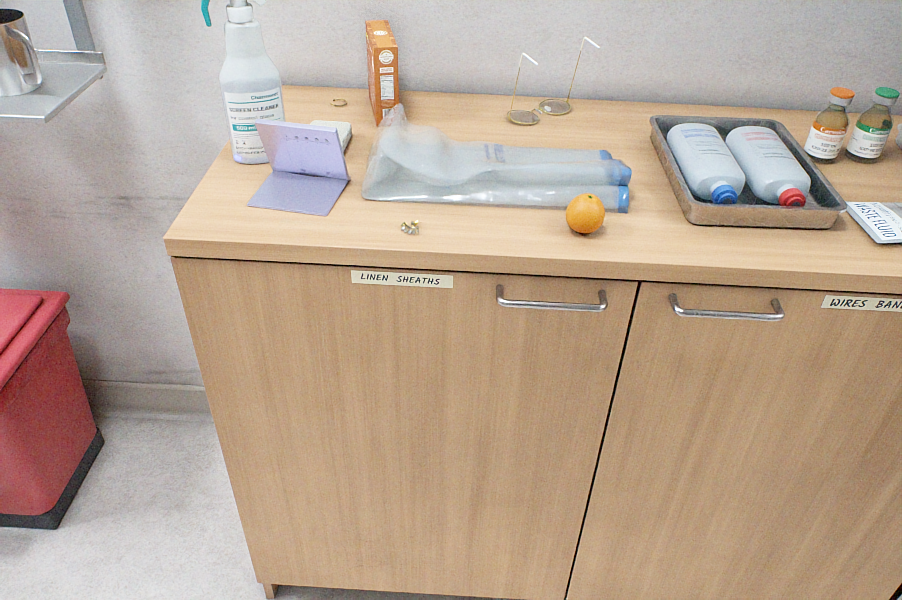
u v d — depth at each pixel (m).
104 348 1.718
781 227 0.948
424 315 0.951
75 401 1.605
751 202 0.994
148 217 1.479
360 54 1.248
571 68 1.246
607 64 1.238
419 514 1.226
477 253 0.884
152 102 1.321
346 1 1.193
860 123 1.084
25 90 1.115
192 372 1.754
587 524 1.222
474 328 0.961
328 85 1.285
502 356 0.990
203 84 1.295
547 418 1.063
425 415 1.072
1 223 1.505
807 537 1.217
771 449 1.083
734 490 1.147
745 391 1.010
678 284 0.901
